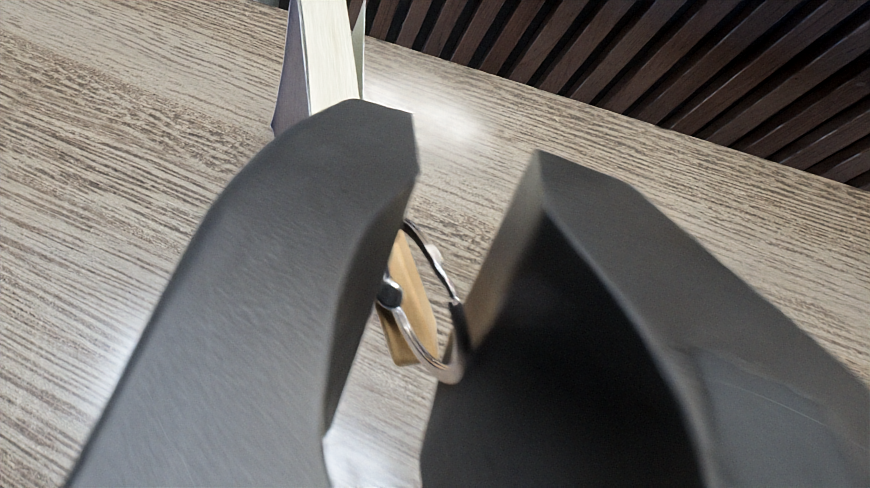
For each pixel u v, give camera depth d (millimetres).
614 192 80
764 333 55
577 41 725
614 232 69
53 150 451
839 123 655
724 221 409
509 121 475
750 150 728
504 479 72
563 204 73
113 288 371
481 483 78
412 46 883
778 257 389
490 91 500
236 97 493
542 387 66
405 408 322
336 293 51
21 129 466
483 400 80
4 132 464
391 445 309
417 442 310
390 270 118
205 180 431
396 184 71
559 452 61
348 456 306
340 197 66
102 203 417
